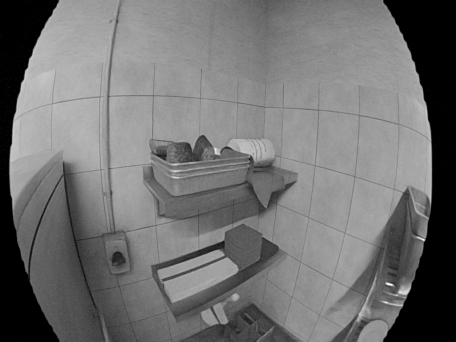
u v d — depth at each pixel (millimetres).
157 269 743
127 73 563
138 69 585
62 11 302
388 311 392
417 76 245
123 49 534
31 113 334
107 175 561
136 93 598
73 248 404
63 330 117
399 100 410
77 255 442
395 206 465
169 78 662
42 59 314
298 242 877
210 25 719
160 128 676
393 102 439
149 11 554
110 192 580
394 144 462
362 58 525
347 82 609
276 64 897
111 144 573
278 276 989
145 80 609
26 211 115
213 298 644
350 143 636
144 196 676
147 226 698
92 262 564
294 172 848
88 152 524
